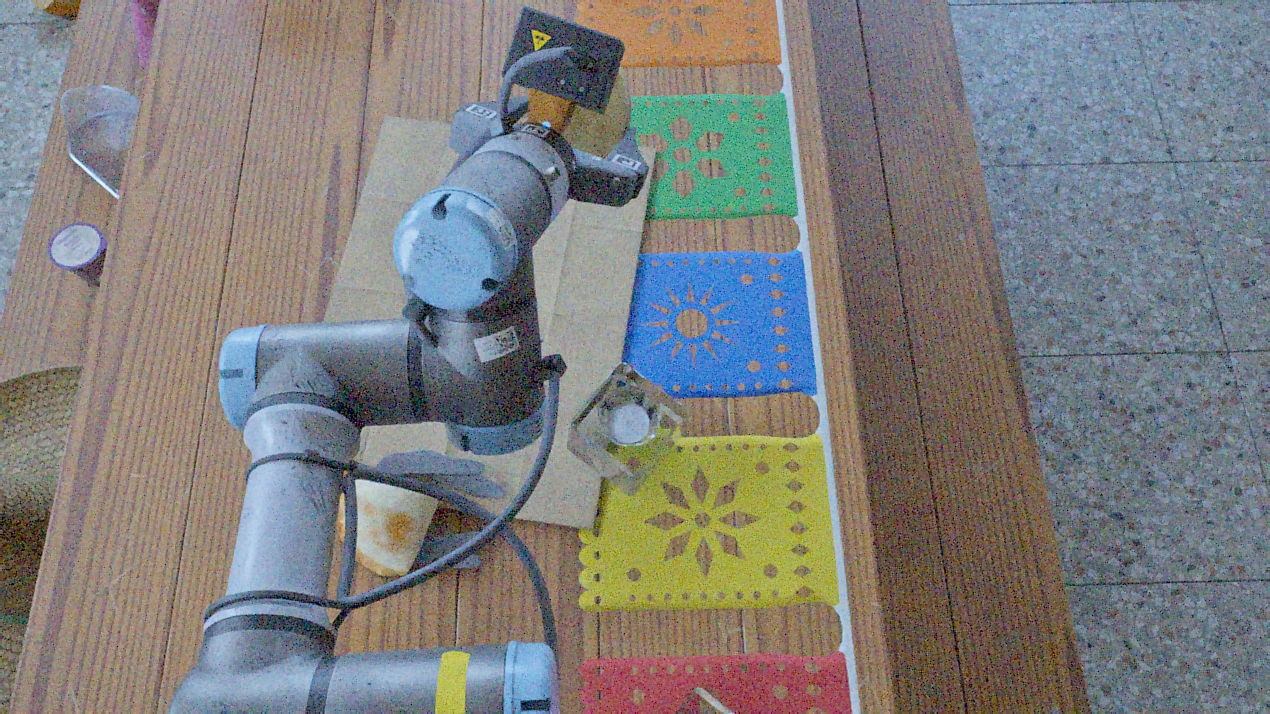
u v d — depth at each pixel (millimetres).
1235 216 1949
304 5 1197
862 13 1569
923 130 1480
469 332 572
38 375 1287
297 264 1056
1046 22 2142
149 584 921
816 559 931
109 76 1517
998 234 1931
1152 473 1740
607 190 691
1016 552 1228
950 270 1385
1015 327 1851
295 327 601
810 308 1036
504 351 581
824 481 961
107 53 1534
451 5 1198
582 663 893
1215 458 1751
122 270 1052
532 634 903
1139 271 1899
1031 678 1168
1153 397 1796
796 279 1049
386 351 586
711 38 1178
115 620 907
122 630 904
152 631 904
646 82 1152
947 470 1269
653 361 1011
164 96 1143
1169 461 1748
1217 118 2043
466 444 616
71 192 1433
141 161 1107
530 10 644
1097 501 1719
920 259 1392
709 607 913
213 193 1091
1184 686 1597
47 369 1284
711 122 1129
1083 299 1875
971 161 1458
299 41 1175
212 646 484
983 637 1187
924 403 1306
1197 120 2041
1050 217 1947
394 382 584
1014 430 1291
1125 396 1797
